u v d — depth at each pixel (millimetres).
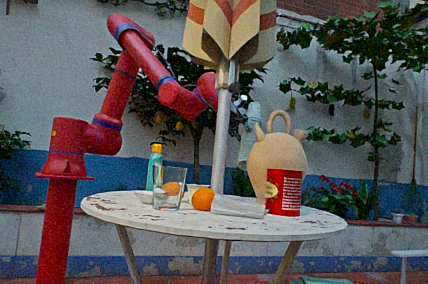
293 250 578
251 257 2232
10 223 1795
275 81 2987
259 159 768
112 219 487
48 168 1280
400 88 3466
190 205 686
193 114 1250
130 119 2558
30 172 2317
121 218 476
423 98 3563
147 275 2008
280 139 772
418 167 3483
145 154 2579
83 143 1377
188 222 466
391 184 3352
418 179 3473
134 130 2563
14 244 1796
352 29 2621
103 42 2526
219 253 2166
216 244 752
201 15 787
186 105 1159
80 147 1358
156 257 2031
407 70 3512
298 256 2353
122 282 1861
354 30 2684
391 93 3422
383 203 3305
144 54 1224
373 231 2578
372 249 2565
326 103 3008
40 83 2370
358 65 3304
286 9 3128
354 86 3273
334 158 3147
